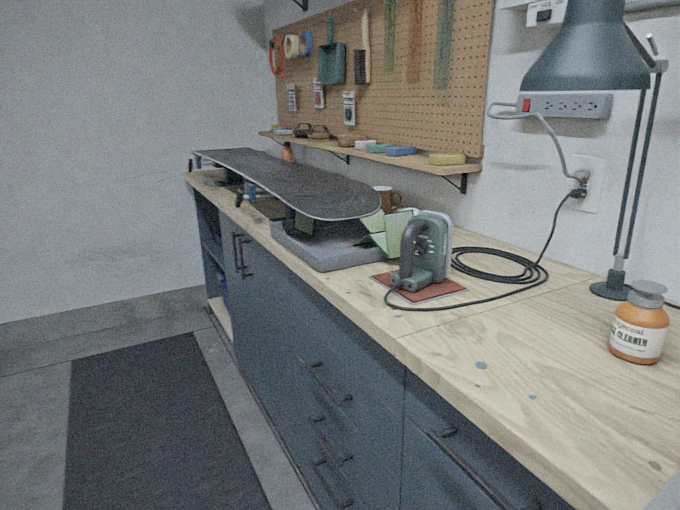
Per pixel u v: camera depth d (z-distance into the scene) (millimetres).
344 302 938
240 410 1970
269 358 1649
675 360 707
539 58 564
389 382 878
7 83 2140
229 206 1726
